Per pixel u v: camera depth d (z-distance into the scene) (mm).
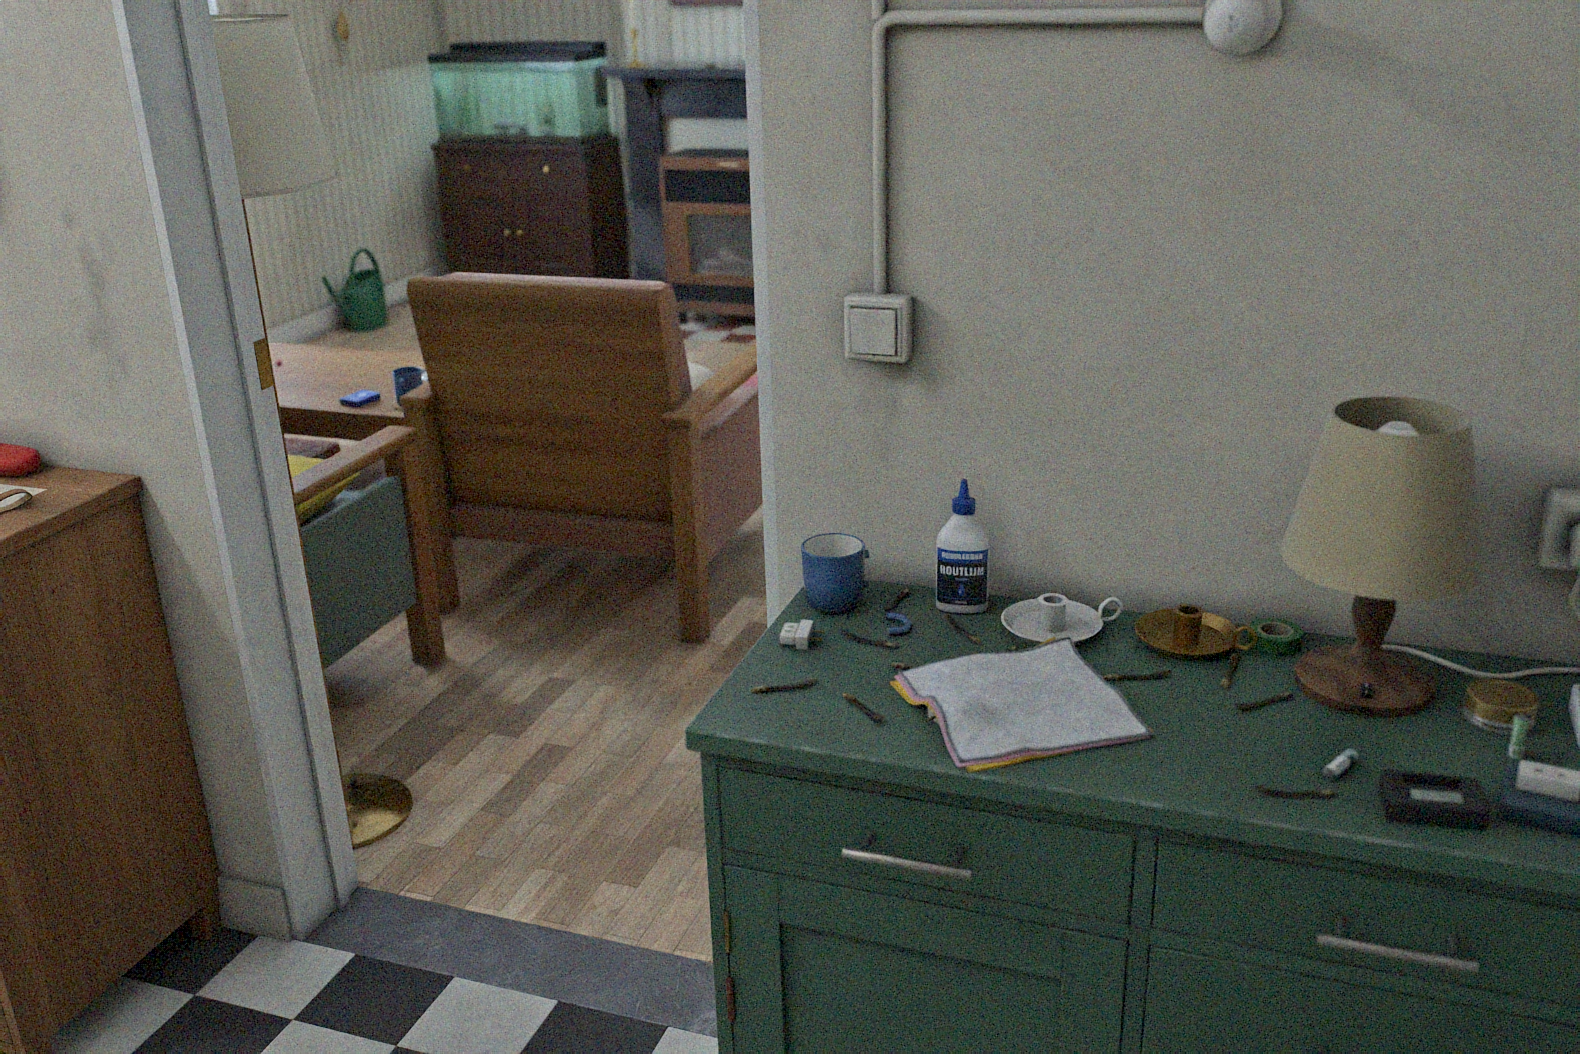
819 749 1544
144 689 2394
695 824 2919
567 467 3673
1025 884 1531
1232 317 1662
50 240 2207
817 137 1747
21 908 2201
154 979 2526
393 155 7059
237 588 2351
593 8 6998
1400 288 1590
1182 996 1516
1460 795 1386
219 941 2618
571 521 3704
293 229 6427
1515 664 1674
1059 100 1637
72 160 2137
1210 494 1747
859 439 1876
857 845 1586
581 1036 2365
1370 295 1603
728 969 1718
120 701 2347
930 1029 1657
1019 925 1553
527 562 4168
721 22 6455
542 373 3539
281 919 2590
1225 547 1765
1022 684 1648
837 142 1741
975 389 1798
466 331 3538
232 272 2251
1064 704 1603
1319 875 1412
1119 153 1637
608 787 3055
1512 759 1484
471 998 2457
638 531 3653
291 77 2398
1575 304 1538
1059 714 1577
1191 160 1614
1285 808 1417
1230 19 1408
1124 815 1446
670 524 3661
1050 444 1791
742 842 1638
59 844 2258
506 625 3790
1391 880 1389
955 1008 1633
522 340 3503
